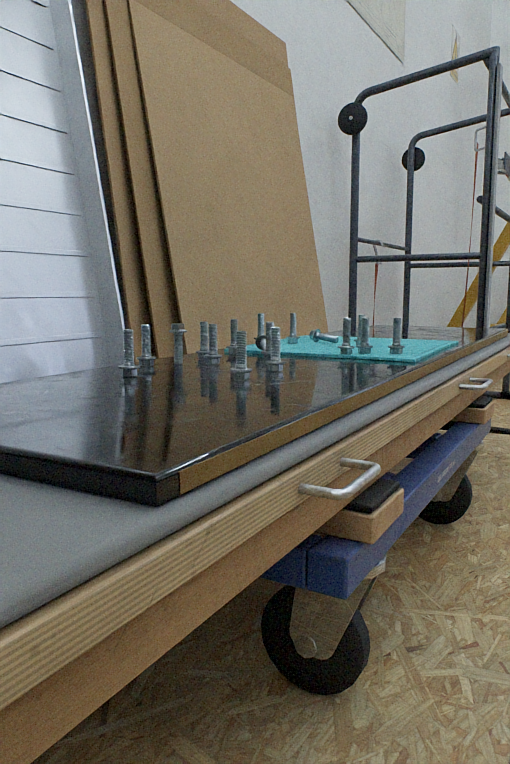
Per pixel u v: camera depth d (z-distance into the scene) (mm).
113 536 289
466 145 3925
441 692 693
